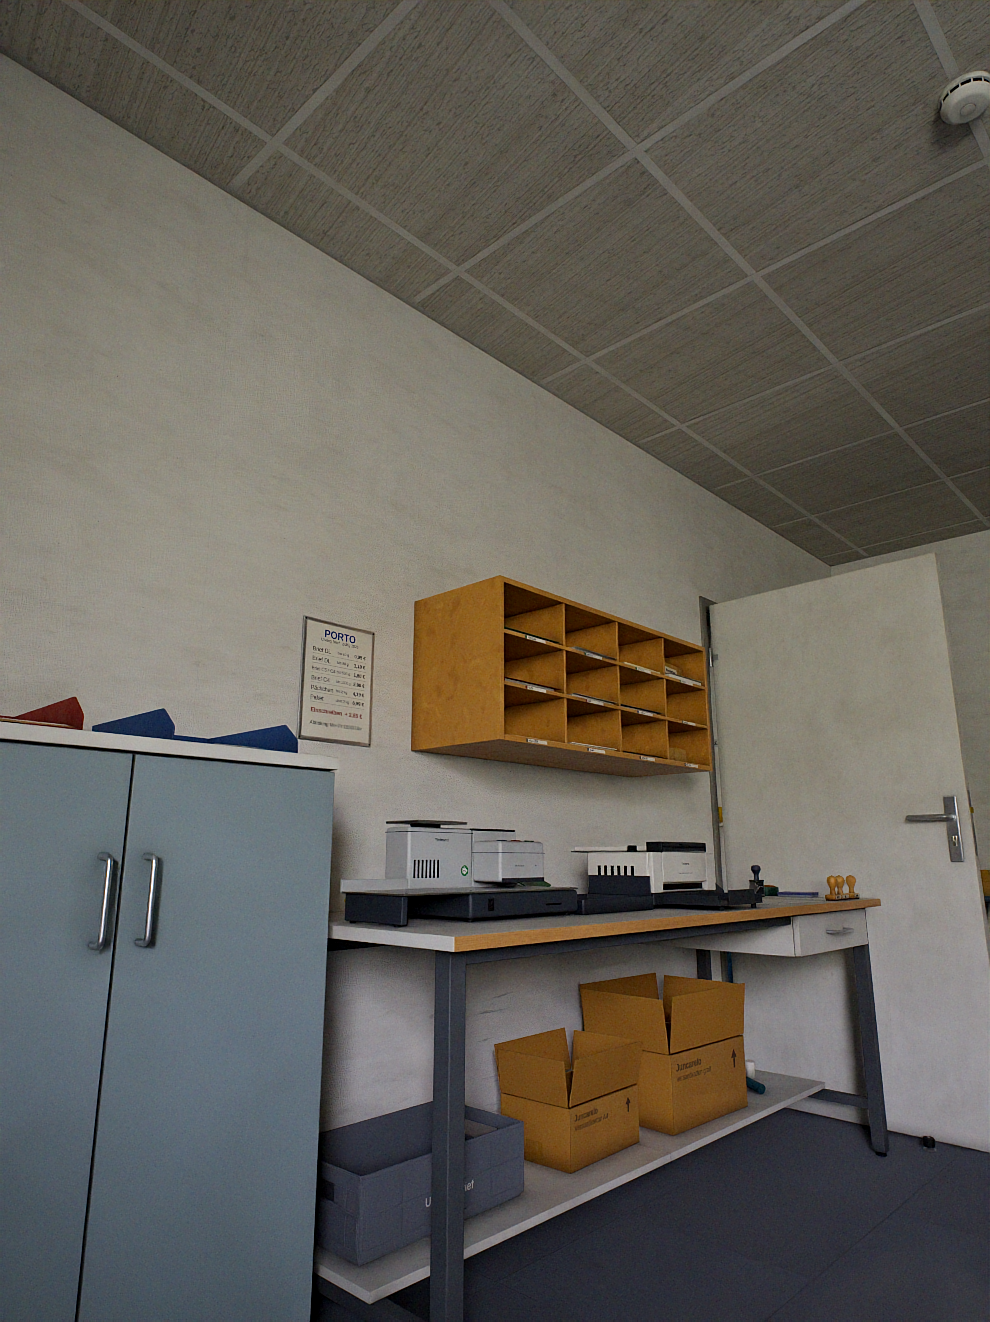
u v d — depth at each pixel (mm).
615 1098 2151
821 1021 3056
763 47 1782
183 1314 1260
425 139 2012
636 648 2811
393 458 2458
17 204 1769
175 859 1364
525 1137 2077
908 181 2134
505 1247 1995
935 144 2023
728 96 1897
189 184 2093
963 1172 2480
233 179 2131
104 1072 1234
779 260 2417
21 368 1721
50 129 1850
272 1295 1364
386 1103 2078
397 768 2278
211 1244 1306
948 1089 2732
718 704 3579
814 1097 2780
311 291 2330
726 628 3613
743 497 4002
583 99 1904
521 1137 1871
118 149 1964
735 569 4004
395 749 2284
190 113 1944
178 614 1885
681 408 3212
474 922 1711
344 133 1996
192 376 2010
